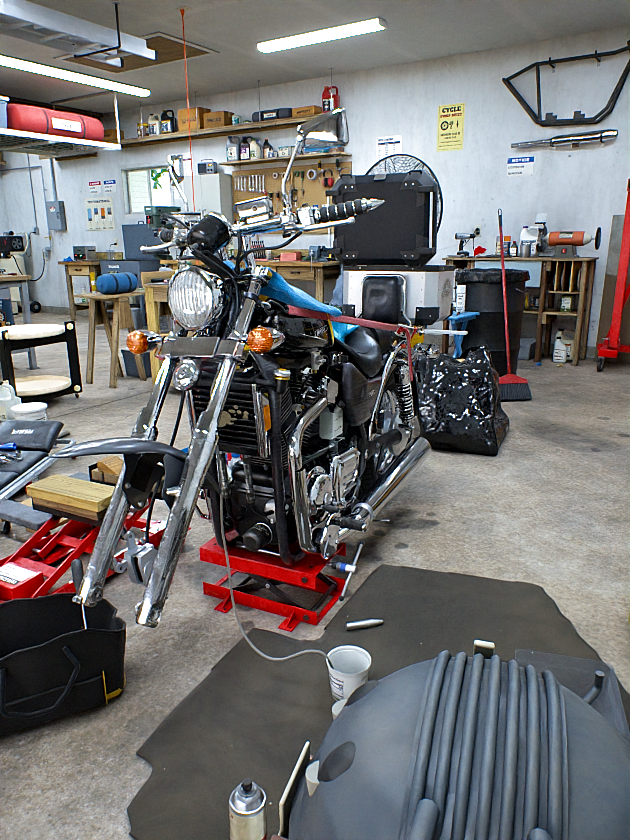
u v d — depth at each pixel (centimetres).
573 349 608.1
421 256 260.1
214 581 226.3
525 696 86.0
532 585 219.4
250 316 161.0
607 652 185.3
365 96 681.1
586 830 71.3
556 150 594.3
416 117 657.1
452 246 668.5
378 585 220.7
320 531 205.5
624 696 166.3
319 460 211.7
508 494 298.3
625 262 540.0
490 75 609.7
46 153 816.0
